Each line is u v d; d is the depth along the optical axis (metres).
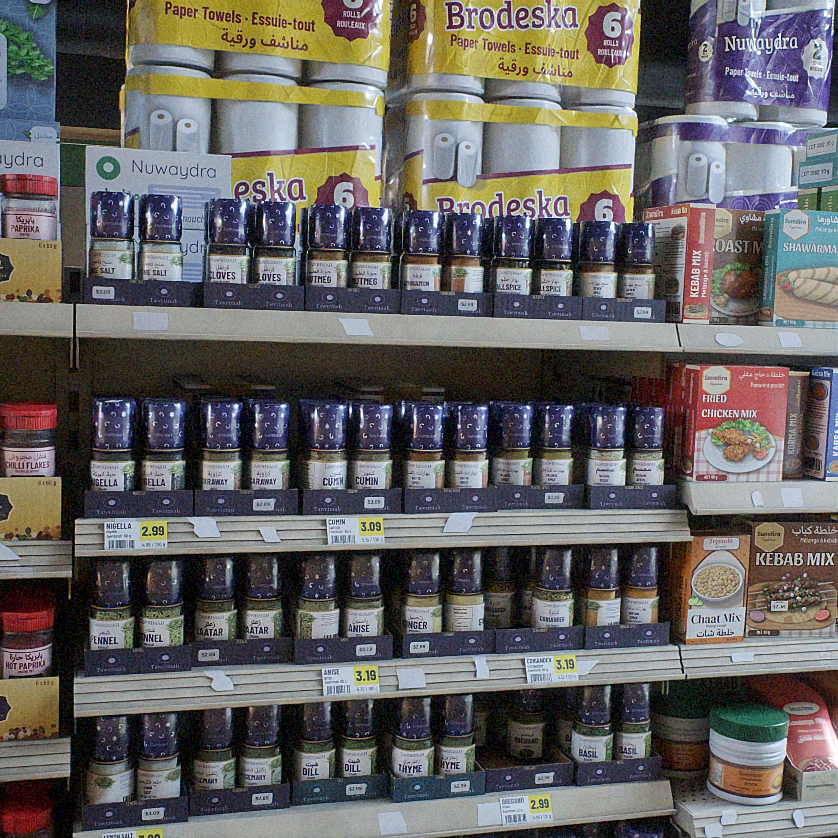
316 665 1.249
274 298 1.251
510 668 1.302
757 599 1.414
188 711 1.553
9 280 1.171
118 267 1.206
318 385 1.625
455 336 1.292
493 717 1.443
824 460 1.408
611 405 1.366
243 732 1.269
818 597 1.425
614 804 1.356
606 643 1.348
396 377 1.655
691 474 1.365
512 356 1.701
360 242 1.286
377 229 1.283
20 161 1.353
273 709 1.264
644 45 7.405
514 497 1.310
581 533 1.305
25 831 1.195
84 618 1.297
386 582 1.625
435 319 1.293
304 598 1.259
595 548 1.346
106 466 1.177
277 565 1.252
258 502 1.219
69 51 6.621
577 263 1.391
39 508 1.155
